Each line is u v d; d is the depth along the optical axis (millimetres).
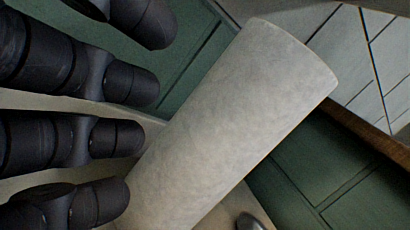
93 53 88
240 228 378
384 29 501
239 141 197
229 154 202
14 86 67
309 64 171
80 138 99
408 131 430
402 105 928
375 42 519
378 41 522
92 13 72
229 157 203
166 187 222
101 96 95
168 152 224
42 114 86
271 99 182
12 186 217
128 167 346
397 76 706
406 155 378
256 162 223
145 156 257
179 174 215
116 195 106
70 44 77
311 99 189
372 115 840
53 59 70
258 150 206
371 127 428
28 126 77
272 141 206
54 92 79
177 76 338
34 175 240
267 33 181
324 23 403
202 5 281
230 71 196
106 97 98
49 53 68
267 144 206
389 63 621
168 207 226
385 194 412
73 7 74
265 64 179
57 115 92
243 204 492
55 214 86
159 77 320
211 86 208
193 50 321
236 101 190
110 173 313
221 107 196
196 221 252
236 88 190
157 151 237
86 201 96
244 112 189
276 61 176
